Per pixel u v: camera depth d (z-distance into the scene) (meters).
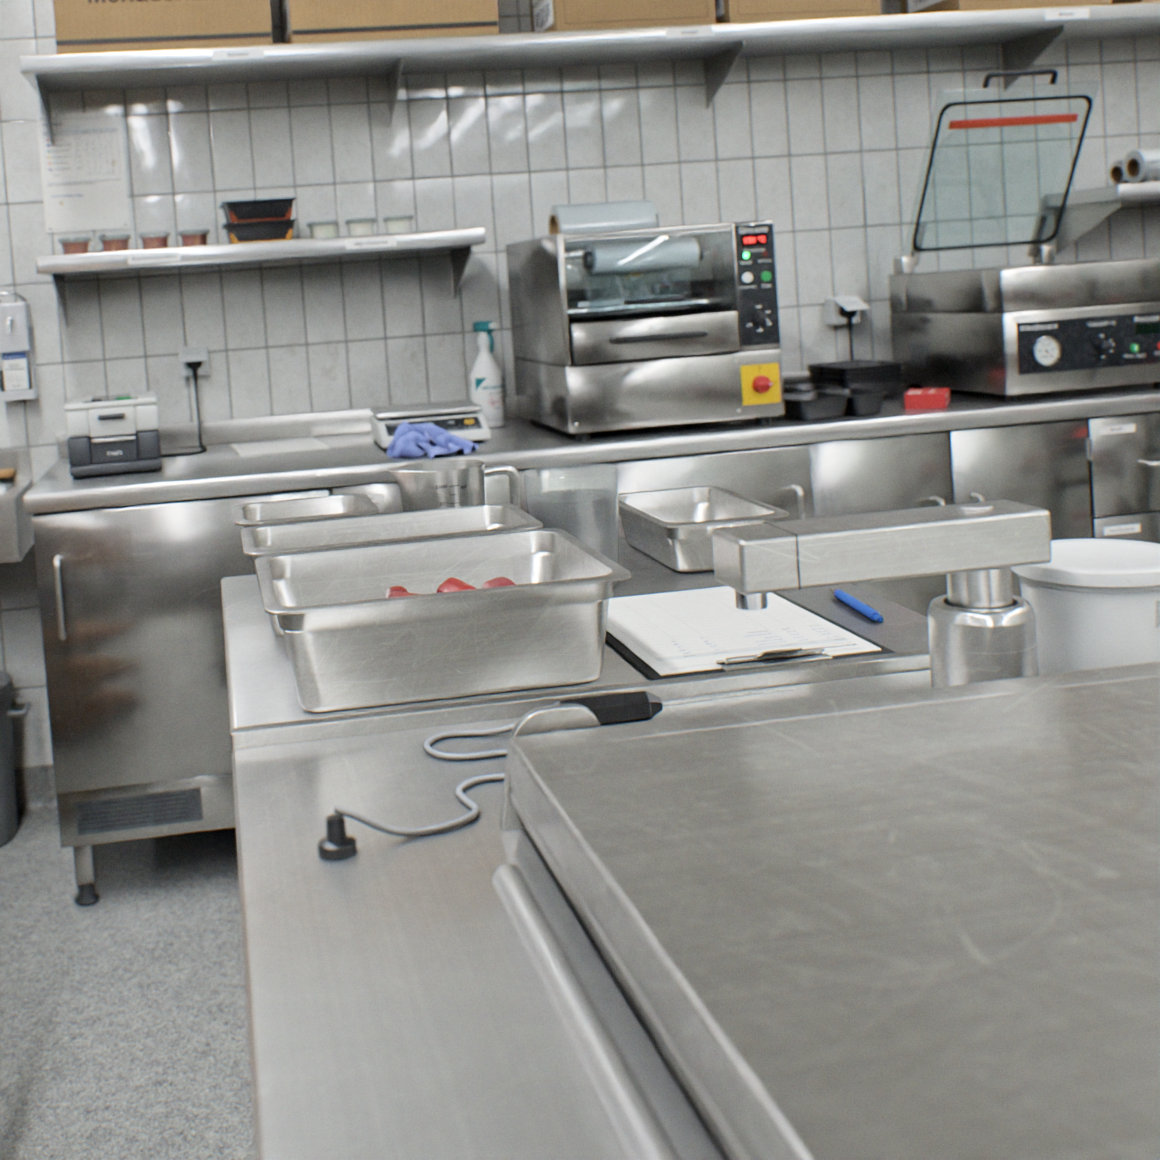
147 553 2.845
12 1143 2.107
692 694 1.174
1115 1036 0.515
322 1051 0.664
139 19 3.194
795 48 3.599
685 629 1.375
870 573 1.032
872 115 3.770
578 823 0.752
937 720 0.875
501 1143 0.583
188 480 2.856
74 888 3.024
